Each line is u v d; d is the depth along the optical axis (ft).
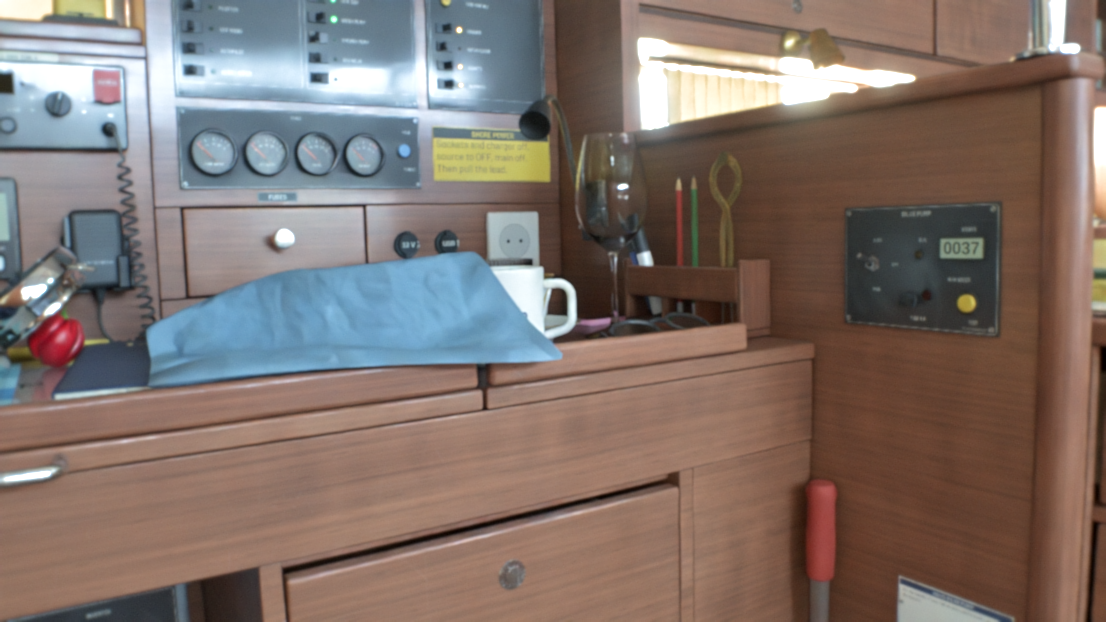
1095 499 2.220
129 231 3.040
